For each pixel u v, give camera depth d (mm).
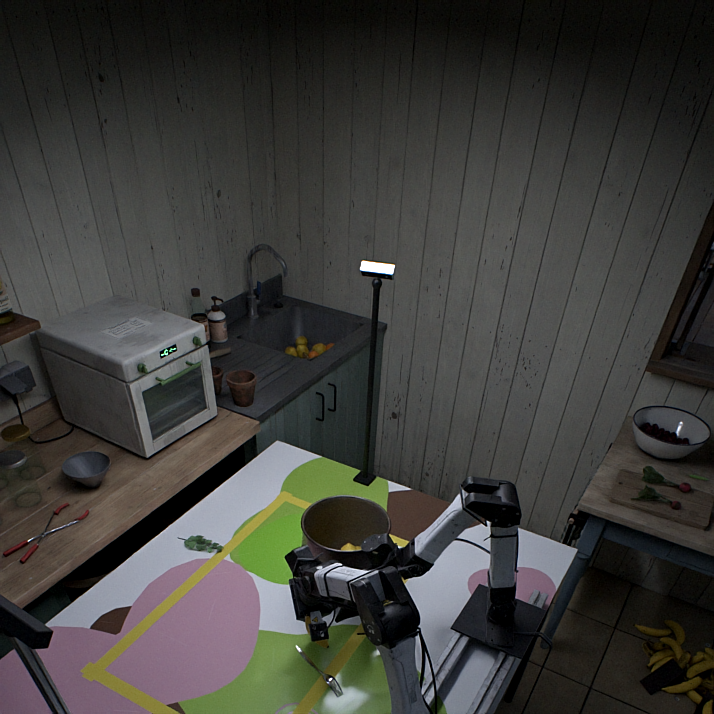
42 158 1776
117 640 1607
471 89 2079
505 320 2505
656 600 2920
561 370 2518
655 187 1997
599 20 1820
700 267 2090
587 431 2625
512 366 2611
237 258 2618
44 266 1912
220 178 2365
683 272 2102
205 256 2459
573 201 2133
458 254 2436
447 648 1572
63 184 1858
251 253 2566
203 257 2452
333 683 1537
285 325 2883
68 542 1723
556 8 1849
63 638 1606
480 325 2570
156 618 1662
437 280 2542
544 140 2066
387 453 3249
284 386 2356
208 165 2292
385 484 2104
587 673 2611
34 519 1784
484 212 2295
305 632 1646
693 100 1825
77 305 2061
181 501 2444
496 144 2142
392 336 2806
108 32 1793
